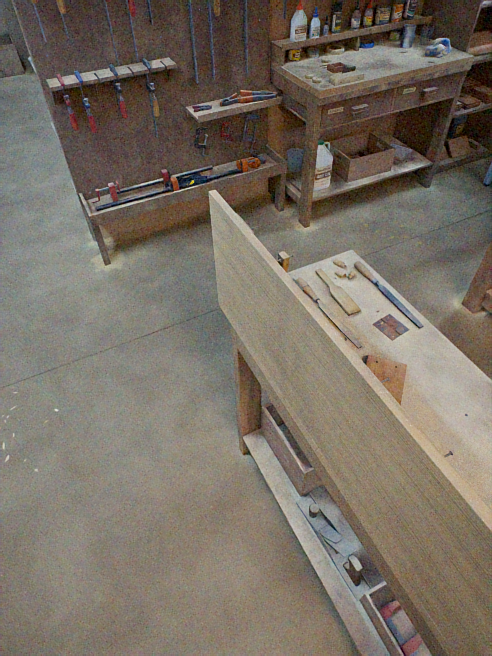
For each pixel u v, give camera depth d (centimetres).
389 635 127.3
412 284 263.5
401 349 121.1
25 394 217.3
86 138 249.4
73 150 250.6
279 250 287.3
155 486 185.4
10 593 160.2
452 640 75.3
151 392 216.5
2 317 252.4
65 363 229.5
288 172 313.3
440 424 105.8
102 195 275.9
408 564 80.5
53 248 293.6
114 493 183.7
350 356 74.4
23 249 293.6
